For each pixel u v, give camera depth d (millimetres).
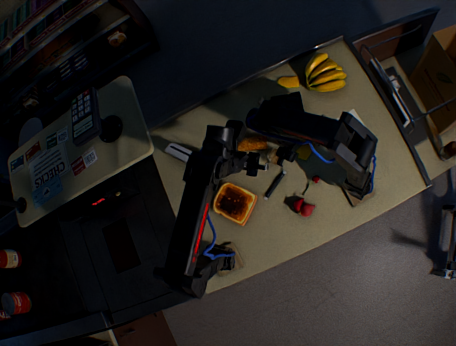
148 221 1172
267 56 2100
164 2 2387
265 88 1152
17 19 1563
